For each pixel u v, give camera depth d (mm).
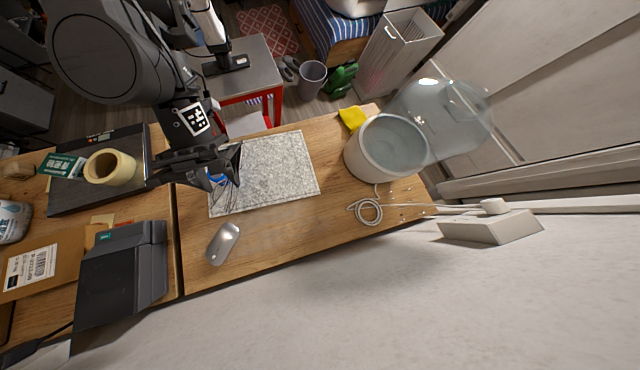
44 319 397
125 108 1558
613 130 677
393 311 184
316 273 346
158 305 447
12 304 402
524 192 925
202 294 429
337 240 452
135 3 117
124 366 230
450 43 1085
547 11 736
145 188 471
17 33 1462
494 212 282
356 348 154
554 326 124
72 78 109
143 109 1553
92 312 315
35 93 1429
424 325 156
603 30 637
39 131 1442
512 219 259
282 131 564
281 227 463
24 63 1667
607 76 661
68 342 298
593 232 215
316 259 433
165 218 473
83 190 464
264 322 234
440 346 134
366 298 220
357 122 556
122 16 112
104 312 315
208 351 210
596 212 255
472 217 303
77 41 102
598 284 146
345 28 1233
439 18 1344
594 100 697
